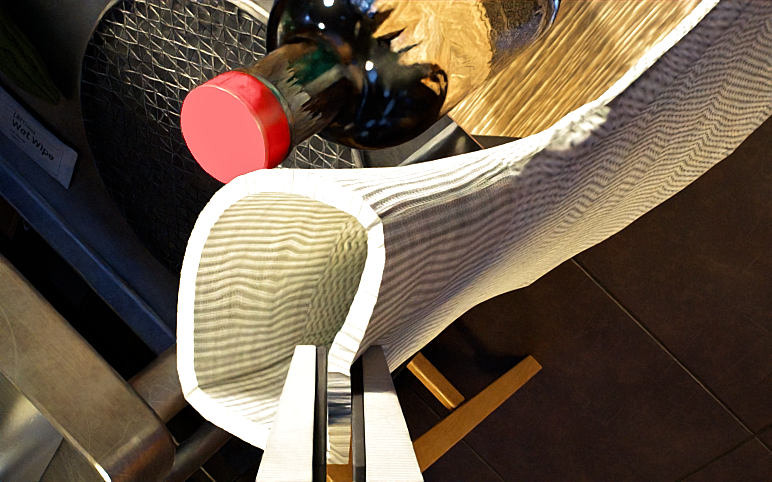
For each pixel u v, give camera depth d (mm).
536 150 202
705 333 1292
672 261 1269
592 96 399
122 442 409
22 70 856
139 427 416
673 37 222
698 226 1227
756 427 1317
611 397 1422
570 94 404
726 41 233
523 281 280
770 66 270
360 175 184
